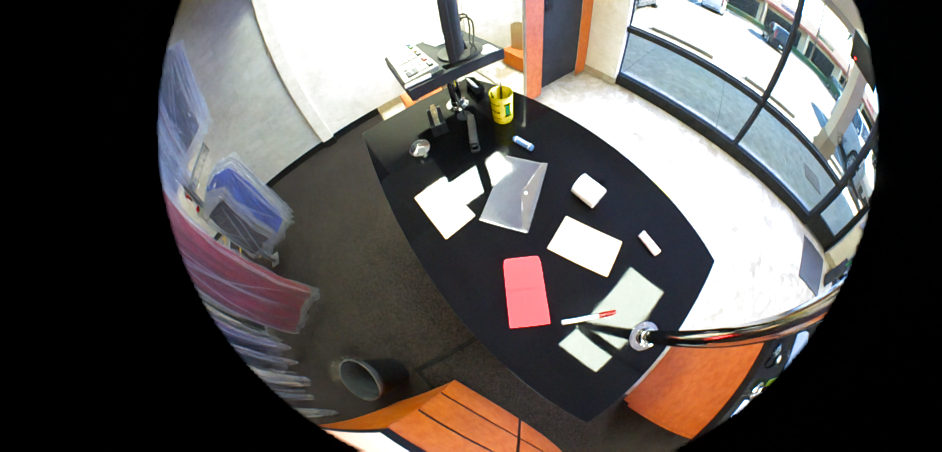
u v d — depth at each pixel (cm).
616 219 57.0
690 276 40.4
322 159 186.2
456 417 28.3
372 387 39.6
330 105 185.3
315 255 112.3
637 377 23.0
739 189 142.3
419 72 64.6
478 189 66.1
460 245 53.5
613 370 26.4
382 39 194.7
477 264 49.8
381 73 214.2
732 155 169.6
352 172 176.0
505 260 50.6
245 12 64.7
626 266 46.8
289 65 127.9
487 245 53.6
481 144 79.1
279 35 108.4
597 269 47.3
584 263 48.8
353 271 111.3
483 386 64.6
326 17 138.7
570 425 37.1
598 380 25.0
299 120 162.0
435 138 81.7
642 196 61.3
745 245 102.8
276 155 149.4
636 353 28.6
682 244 48.0
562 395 23.0
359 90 204.3
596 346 32.4
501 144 78.8
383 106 235.3
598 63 264.4
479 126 85.6
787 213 102.9
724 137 174.1
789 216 99.2
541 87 244.0
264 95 118.1
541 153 75.5
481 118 88.8
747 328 7.7
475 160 74.1
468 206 62.0
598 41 246.9
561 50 231.6
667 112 223.5
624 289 42.4
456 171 70.9
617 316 37.4
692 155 178.6
